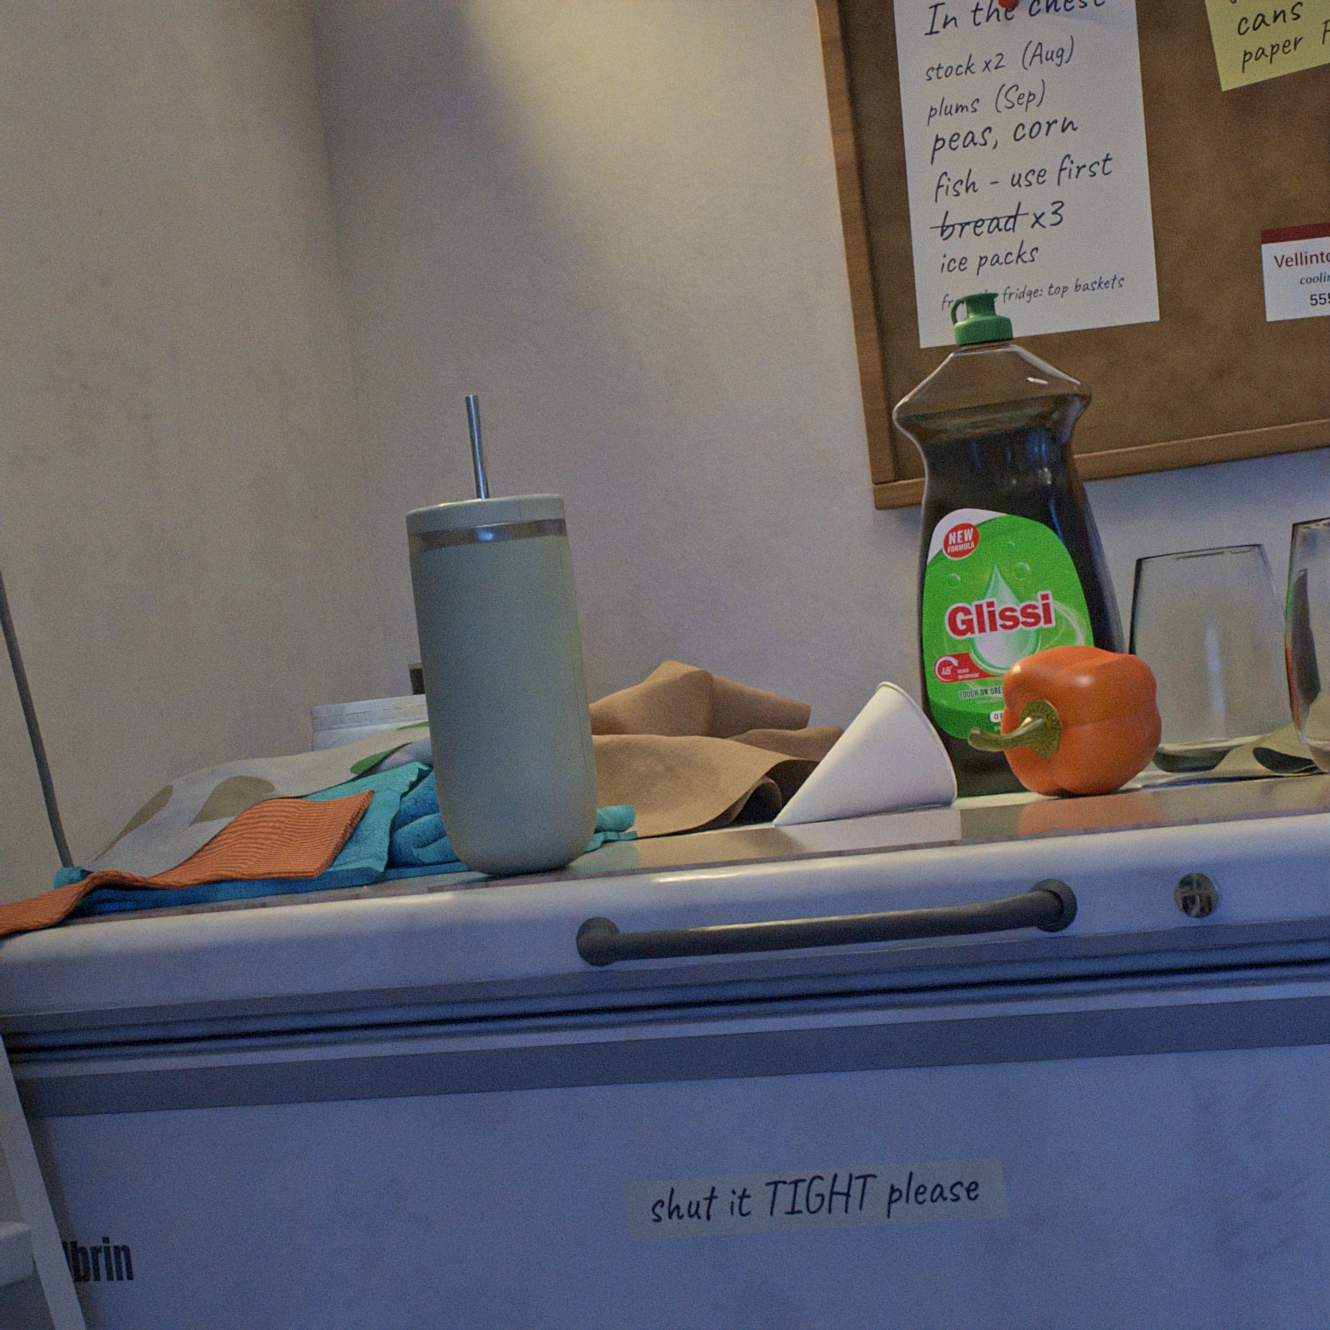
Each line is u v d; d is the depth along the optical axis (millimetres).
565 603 1511
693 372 2132
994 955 1333
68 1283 1508
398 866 1653
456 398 2212
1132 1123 1316
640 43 2138
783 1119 1385
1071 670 1689
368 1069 1474
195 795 1689
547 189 2174
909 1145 1360
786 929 1325
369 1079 1474
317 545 2189
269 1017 1521
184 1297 1527
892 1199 1364
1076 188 1999
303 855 1608
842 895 1364
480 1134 1452
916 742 1747
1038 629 1832
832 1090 1374
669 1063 1406
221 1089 1510
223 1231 1516
